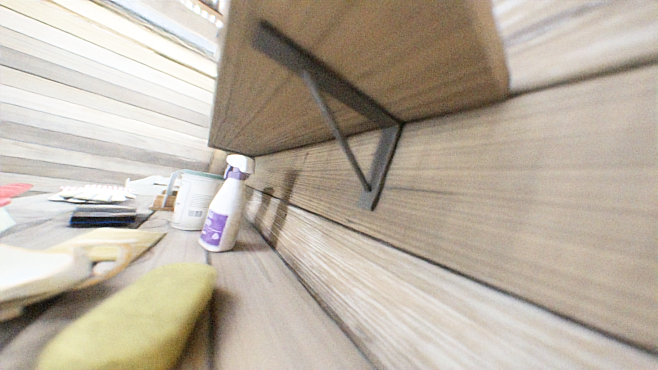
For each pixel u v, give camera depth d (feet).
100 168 4.287
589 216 0.324
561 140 0.372
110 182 4.432
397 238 0.603
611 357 0.277
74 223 1.125
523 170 0.405
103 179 4.354
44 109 3.686
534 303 0.377
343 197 0.875
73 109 3.890
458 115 0.546
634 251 0.284
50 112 3.734
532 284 0.356
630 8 0.344
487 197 0.444
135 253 0.881
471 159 0.490
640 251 0.281
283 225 1.334
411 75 0.426
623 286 0.284
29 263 0.598
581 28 0.388
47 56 3.571
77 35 3.714
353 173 0.860
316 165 1.166
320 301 0.820
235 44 0.433
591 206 0.325
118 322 0.401
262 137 1.352
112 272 0.606
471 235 0.450
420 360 0.468
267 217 1.649
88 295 0.603
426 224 0.541
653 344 0.257
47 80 3.625
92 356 0.330
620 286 0.286
